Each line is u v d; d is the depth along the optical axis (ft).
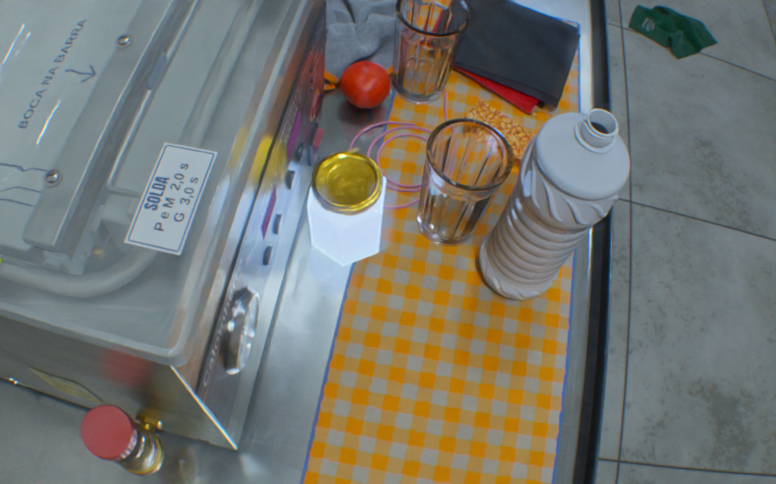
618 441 4.296
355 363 2.070
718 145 5.609
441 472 1.932
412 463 1.939
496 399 2.050
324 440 1.950
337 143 2.444
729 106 5.868
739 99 5.936
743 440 4.335
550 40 2.685
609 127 1.550
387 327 2.133
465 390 2.057
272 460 1.911
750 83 6.075
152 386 1.240
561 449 1.991
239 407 1.765
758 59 6.284
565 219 1.675
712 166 5.483
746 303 4.873
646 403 4.437
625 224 5.106
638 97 5.761
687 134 5.622
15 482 1.777
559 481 1.942
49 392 1.817
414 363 2.085
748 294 4.913
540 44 2.667
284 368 2.047
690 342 4.679
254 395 1.999
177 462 1.878
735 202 5.327
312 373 2.047
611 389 4.470
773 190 5.445
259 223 1.530
